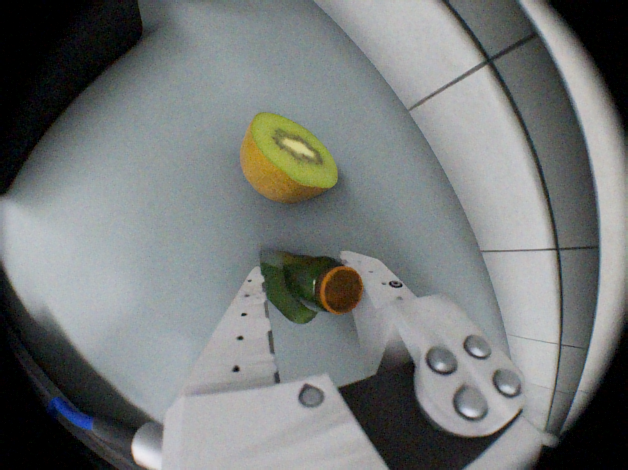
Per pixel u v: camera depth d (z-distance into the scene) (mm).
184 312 115
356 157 173
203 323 118
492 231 215
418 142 208
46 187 80
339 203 162
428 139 212
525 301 220
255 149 94
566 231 138
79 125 91
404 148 197
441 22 121
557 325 186
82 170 93
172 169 118
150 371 100
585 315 144
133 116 108
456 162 203
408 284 184
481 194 201
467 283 226
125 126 106
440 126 192
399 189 189
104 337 91
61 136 85
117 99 102
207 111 129
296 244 147
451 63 141
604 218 78
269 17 152
